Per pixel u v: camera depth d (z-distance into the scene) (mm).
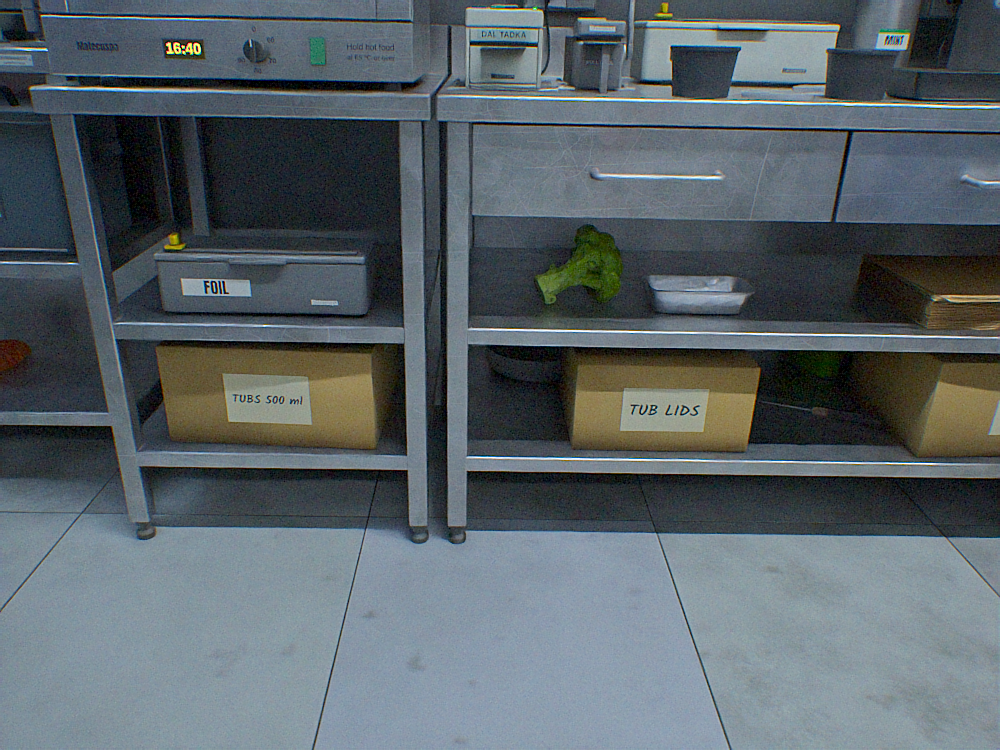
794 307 1520
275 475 1788
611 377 1451
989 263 1607
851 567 1518
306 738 1130
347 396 1456
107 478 1762
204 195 1817
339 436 1491
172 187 1827
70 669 1242
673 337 1385
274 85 1315
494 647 1304
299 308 1402
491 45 1272
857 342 1391
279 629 1333
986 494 1771
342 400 1460
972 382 1451
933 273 1531
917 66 1741
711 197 1284
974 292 1421
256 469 1810
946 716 1189
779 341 1389
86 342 1974
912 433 1525
